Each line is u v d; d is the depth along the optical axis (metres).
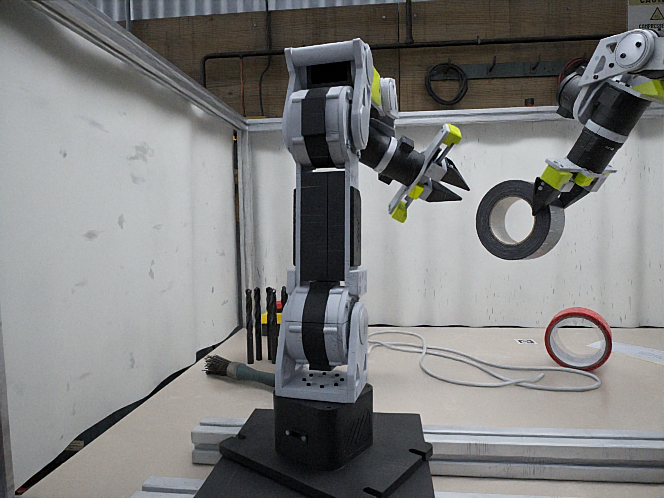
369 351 0.950
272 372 0.843
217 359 0.819
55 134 0.544
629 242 1.114
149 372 0.746
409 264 1.181
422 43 1.811
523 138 1.131
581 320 1.153
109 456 0.541
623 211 1.113
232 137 1.196
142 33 1.977
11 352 0.470
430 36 1.868
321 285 0.438
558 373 0.805
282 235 1.223
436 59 1.872
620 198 1.113
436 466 0.488
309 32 1.912
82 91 0.603
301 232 0.451
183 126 0.883
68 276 0.575
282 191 1.214
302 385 0.436
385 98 0.596
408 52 1.881
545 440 0.480
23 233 0.490
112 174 0.669
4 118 0.463
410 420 0.524
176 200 0.858
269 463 0.418
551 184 0.618
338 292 0.428
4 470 0.409
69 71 0.575
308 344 0.420
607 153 0.619
